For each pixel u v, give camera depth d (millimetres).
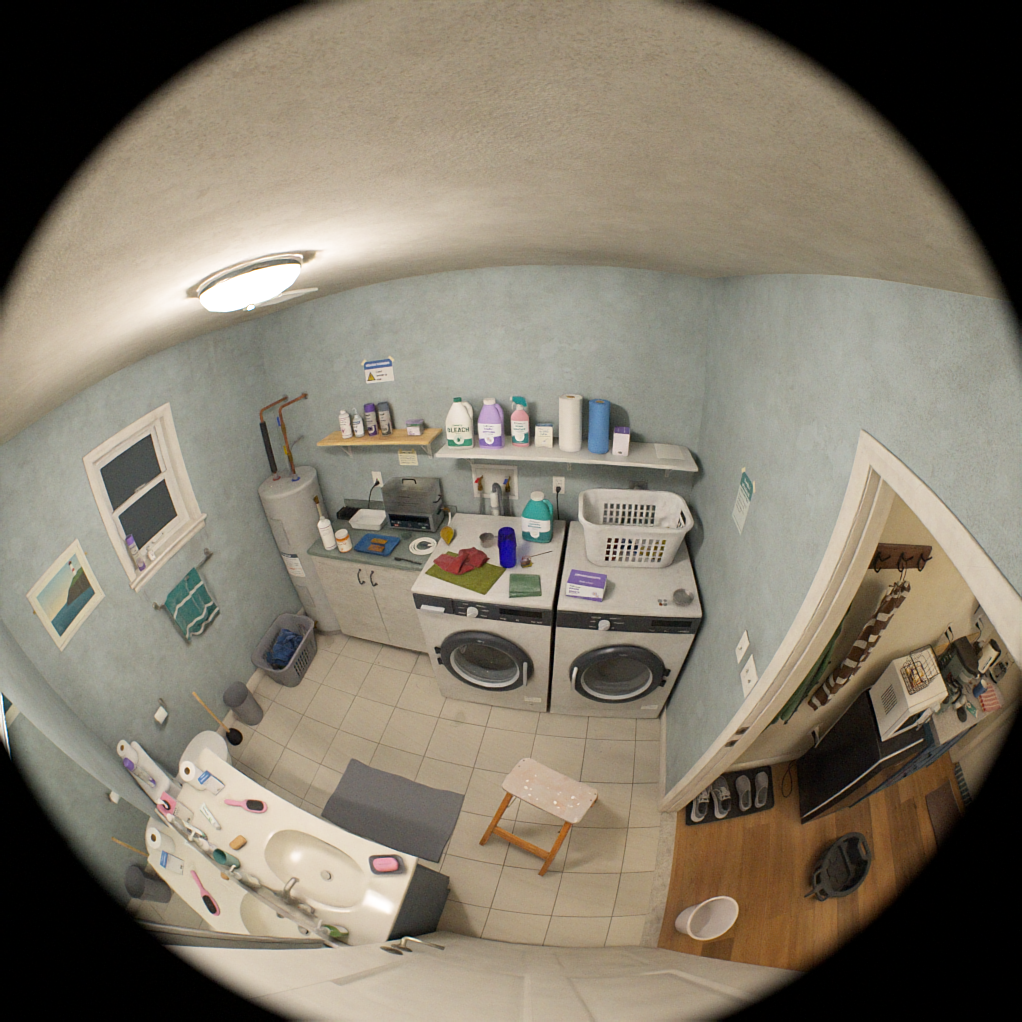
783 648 839
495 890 1226
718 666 1382
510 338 1989
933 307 200
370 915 618
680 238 698
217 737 1495
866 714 999
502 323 1953
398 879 783
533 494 2102
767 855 1025
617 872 1255
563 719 2224
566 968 472
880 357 420
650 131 186
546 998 224
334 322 2101
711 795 1555
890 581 860
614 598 1777
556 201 503
